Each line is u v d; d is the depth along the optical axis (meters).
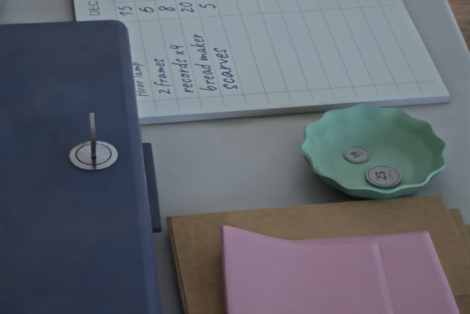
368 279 0.809
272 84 0.982
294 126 0.953
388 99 0.970
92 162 0.742
